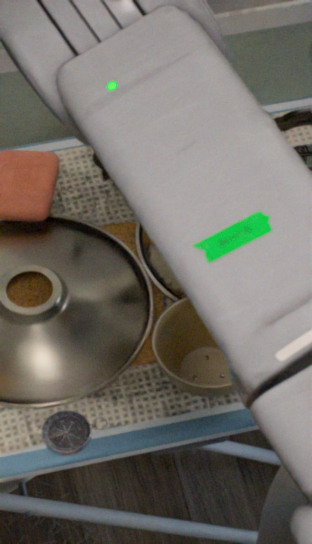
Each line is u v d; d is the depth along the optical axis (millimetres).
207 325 589
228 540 1894
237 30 1410
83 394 1258
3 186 1351
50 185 1357
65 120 684
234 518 2112
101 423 1256
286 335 559
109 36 666
